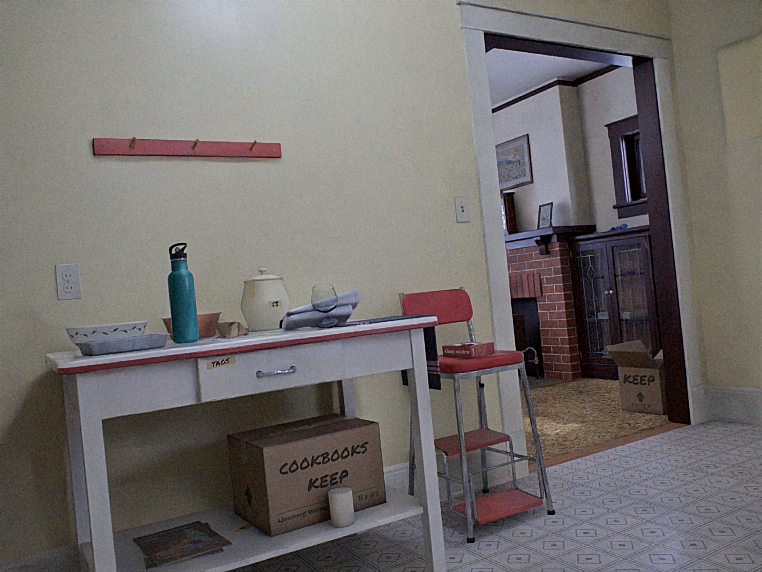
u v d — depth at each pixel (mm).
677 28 3696
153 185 2259
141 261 2224
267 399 2415
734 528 2149
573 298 5595
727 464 2834
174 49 2322
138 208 2229
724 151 3517
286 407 2449
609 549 2091
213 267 2345
